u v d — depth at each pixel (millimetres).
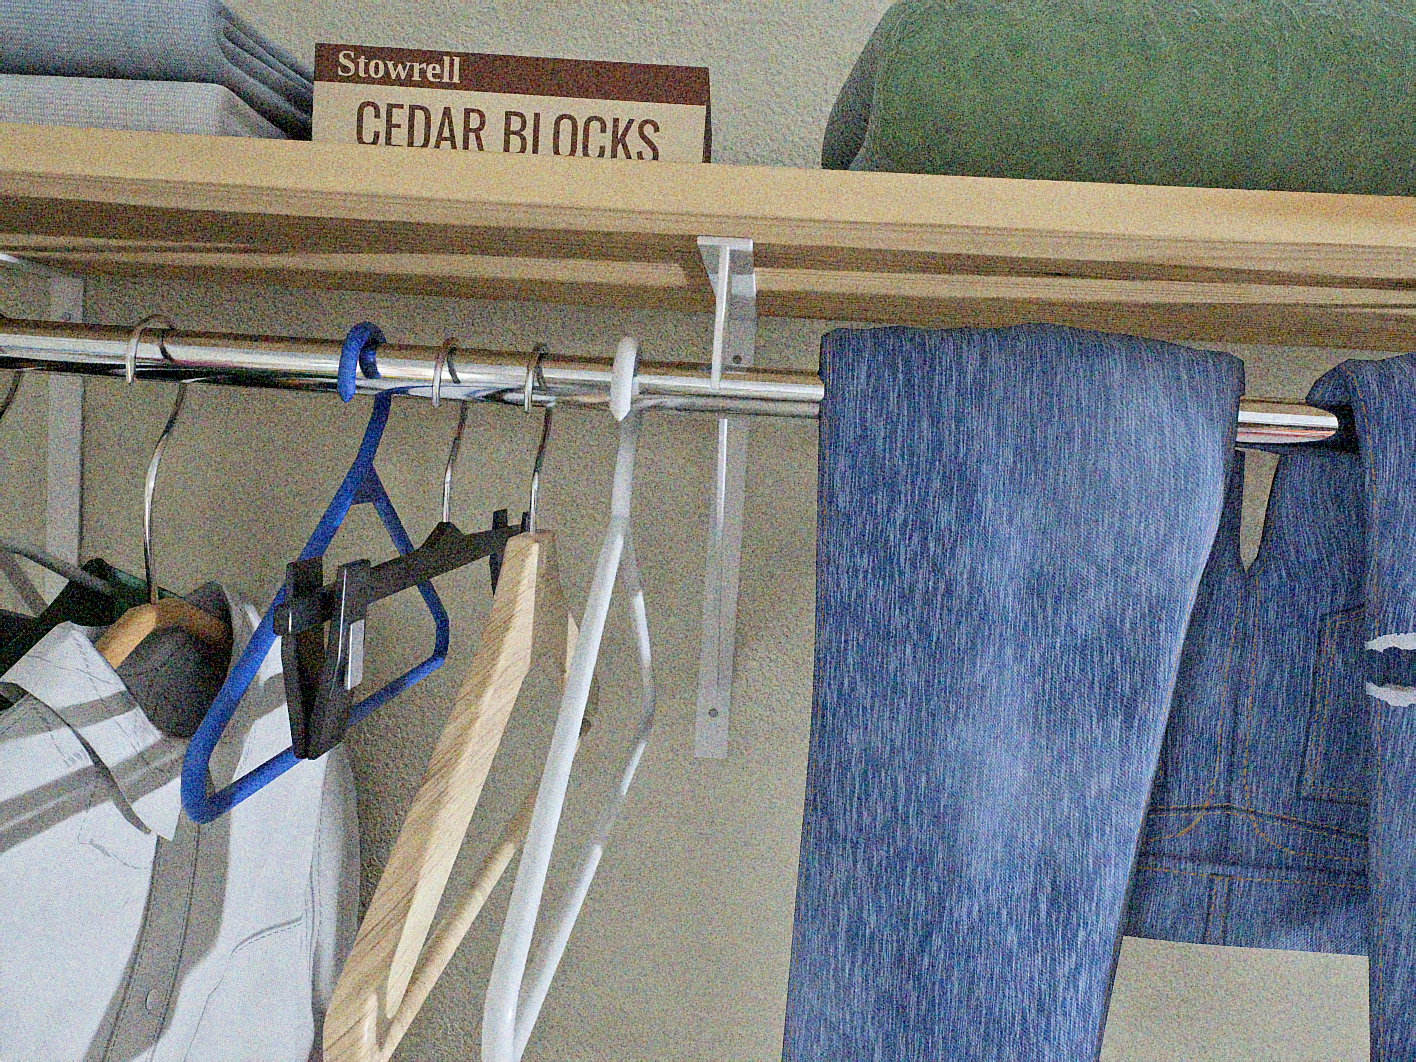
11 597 831
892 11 482
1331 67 447
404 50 571
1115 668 481
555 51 780
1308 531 503
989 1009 484
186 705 595
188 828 545
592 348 793
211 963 594
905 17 470
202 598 583
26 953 463
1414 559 468
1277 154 460
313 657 382
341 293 801
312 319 803
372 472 521
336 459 810
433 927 831
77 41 520
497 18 780
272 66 584
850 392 487
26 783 423
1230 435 475
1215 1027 803
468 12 781
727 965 821
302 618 354
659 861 818
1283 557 505
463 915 424
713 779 811
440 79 572
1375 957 485
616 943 824
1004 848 483
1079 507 475
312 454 810
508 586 476
